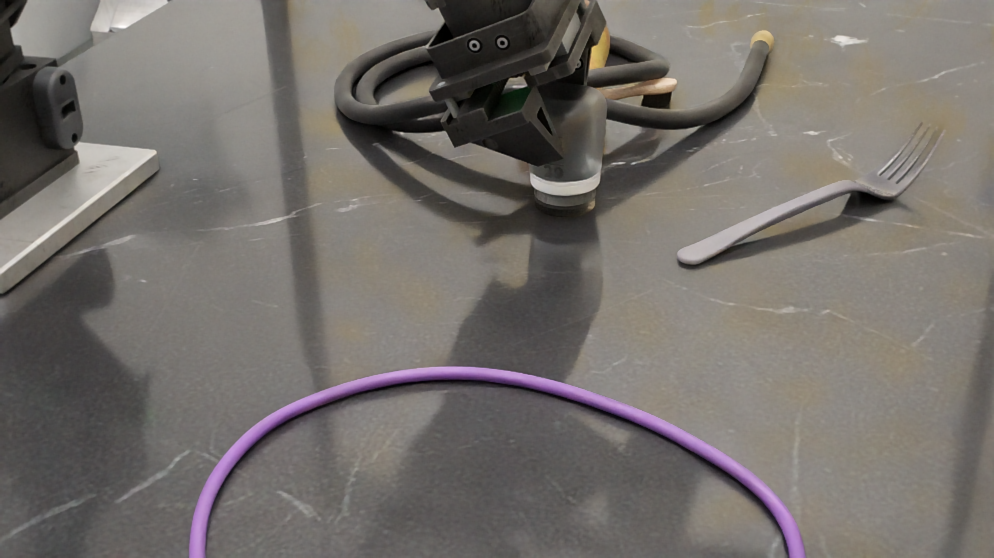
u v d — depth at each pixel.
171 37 1.020
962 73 0.909
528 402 0.562
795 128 0.828
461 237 0.703
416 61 0.940
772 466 0.519
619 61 0.947
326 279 0.664
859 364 0.583
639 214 0.723
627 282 0.655
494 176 0.773
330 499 0.507
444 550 0.479
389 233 0.709
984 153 0.786
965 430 0.537
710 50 0.964
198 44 1.003
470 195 0.750
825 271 0.660
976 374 0.574
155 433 0.548
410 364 0.591
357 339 0.612
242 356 0.601
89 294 0.656
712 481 0.511
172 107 0.885
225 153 0.813
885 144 0.802
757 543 0.478
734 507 0.497
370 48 0.986
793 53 0.954
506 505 0.501
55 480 0.521
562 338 0.608
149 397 0.572
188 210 0.741
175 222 0.727
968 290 0.640
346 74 0.899
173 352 0.605
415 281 0.661
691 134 0.823
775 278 0.655
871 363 0.584
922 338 0.601
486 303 0.639
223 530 0.491
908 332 0.606
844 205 0.727
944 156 0.784
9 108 0.702
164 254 0.693
